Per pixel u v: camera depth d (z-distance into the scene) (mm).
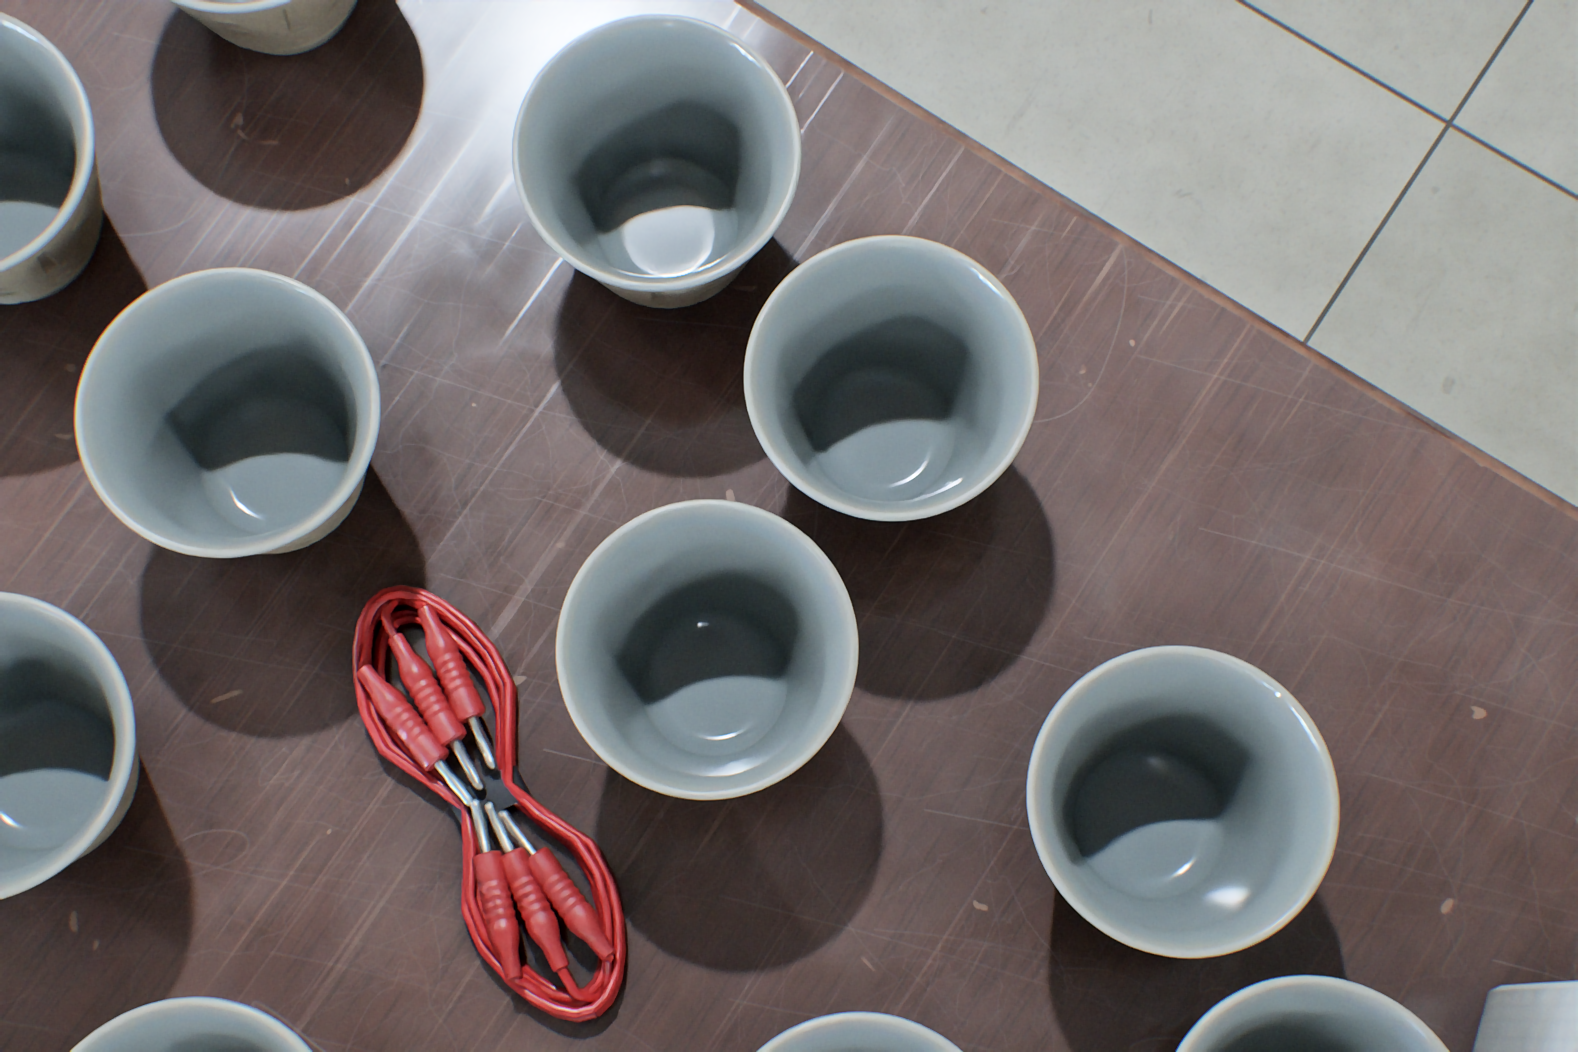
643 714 762
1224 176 1765
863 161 821
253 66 829
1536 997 706
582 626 714
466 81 828
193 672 782
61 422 801
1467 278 1747
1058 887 690
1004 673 782
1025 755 776
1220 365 805
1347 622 786
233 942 763
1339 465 797
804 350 759
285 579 789
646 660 772
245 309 743
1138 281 812
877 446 793
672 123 792
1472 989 760
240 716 779
